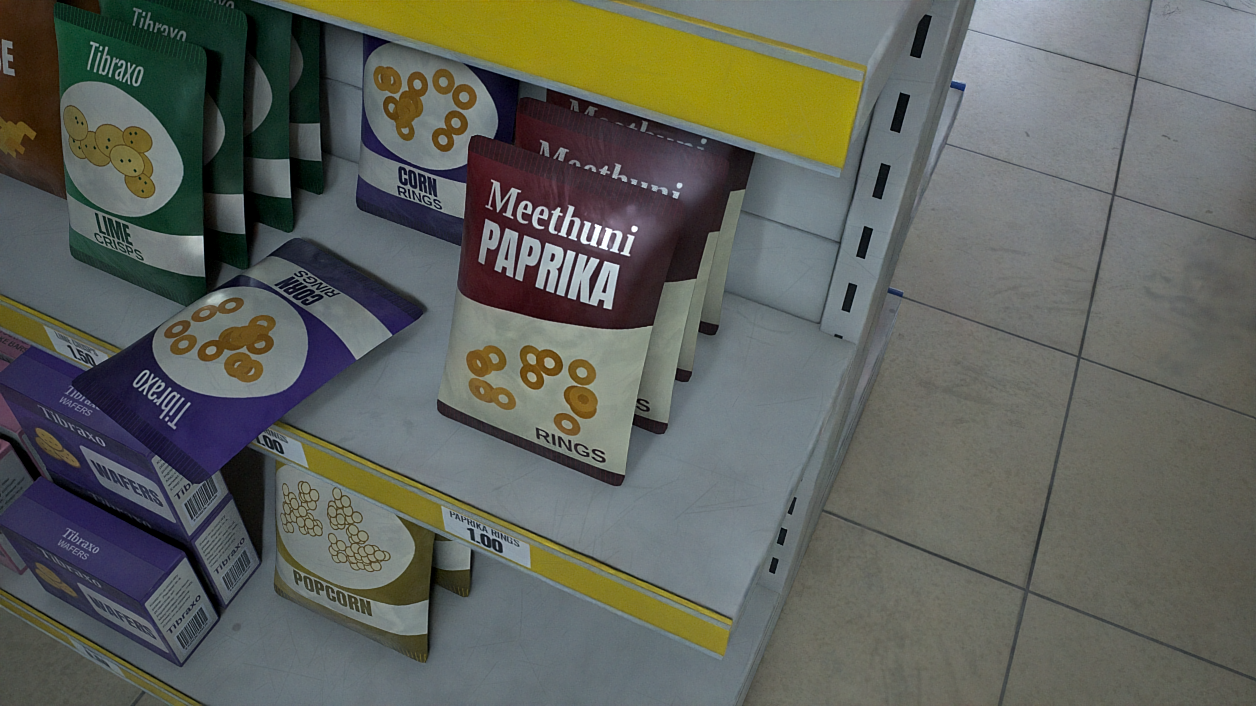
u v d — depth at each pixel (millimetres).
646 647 945
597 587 610
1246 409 1355
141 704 1026
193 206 680
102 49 654
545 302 579
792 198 680
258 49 703
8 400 834
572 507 626
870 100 339
